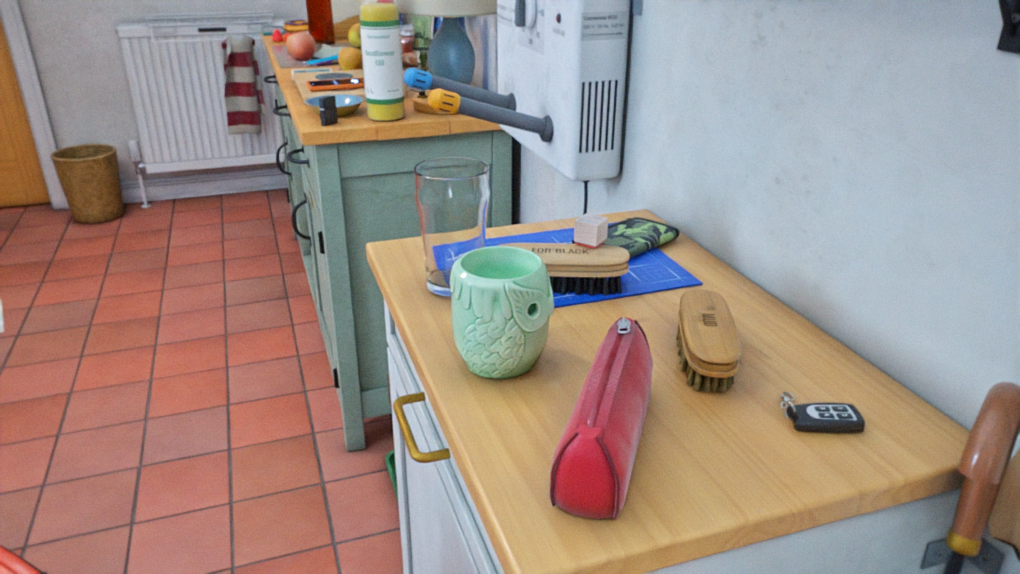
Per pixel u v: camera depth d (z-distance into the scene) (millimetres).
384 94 1579
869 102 757
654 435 686
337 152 1595
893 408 725
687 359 752
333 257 1684
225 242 3092
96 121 3337
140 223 3273
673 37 1074
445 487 868
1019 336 640
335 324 1750
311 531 1663
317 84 1787
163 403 2090
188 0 3264
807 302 883
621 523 588
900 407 726
